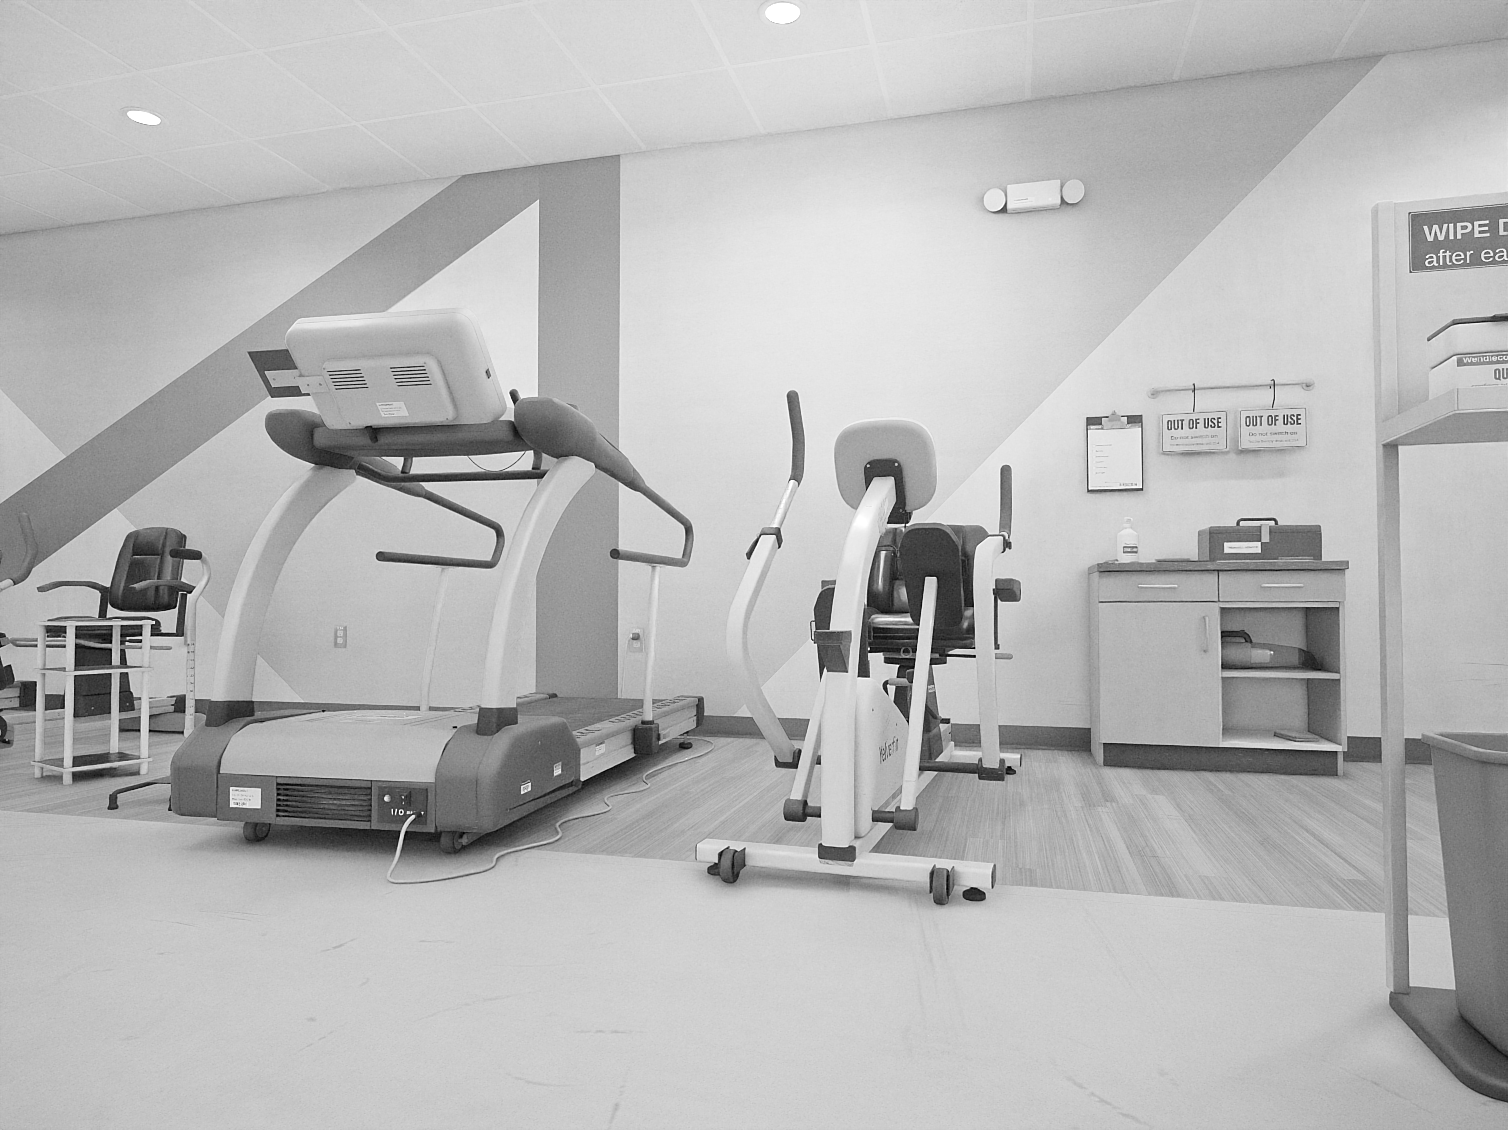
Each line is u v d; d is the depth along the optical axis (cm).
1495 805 129.4
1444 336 138.3
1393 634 153.6
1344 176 396.3
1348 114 396.6
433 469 504.1
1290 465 398.4
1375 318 157.2
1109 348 418.3
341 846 253.0
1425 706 383.1
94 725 501.7
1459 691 380.2
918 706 234.1
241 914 197.9
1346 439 393.3
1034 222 428.1
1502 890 129.2
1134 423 413.3
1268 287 402.5
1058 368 423.6
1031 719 422.2
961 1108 122.1
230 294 541.5
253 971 167.3
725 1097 124.8
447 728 249.5
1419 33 379.4
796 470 289.9
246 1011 151.0
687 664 464.3
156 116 442.8
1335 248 396.4
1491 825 130.0
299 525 290.3
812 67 403.7
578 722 355.6
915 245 441.6
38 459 574.7
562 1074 130.8
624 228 479.8
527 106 435.5
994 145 433.6
